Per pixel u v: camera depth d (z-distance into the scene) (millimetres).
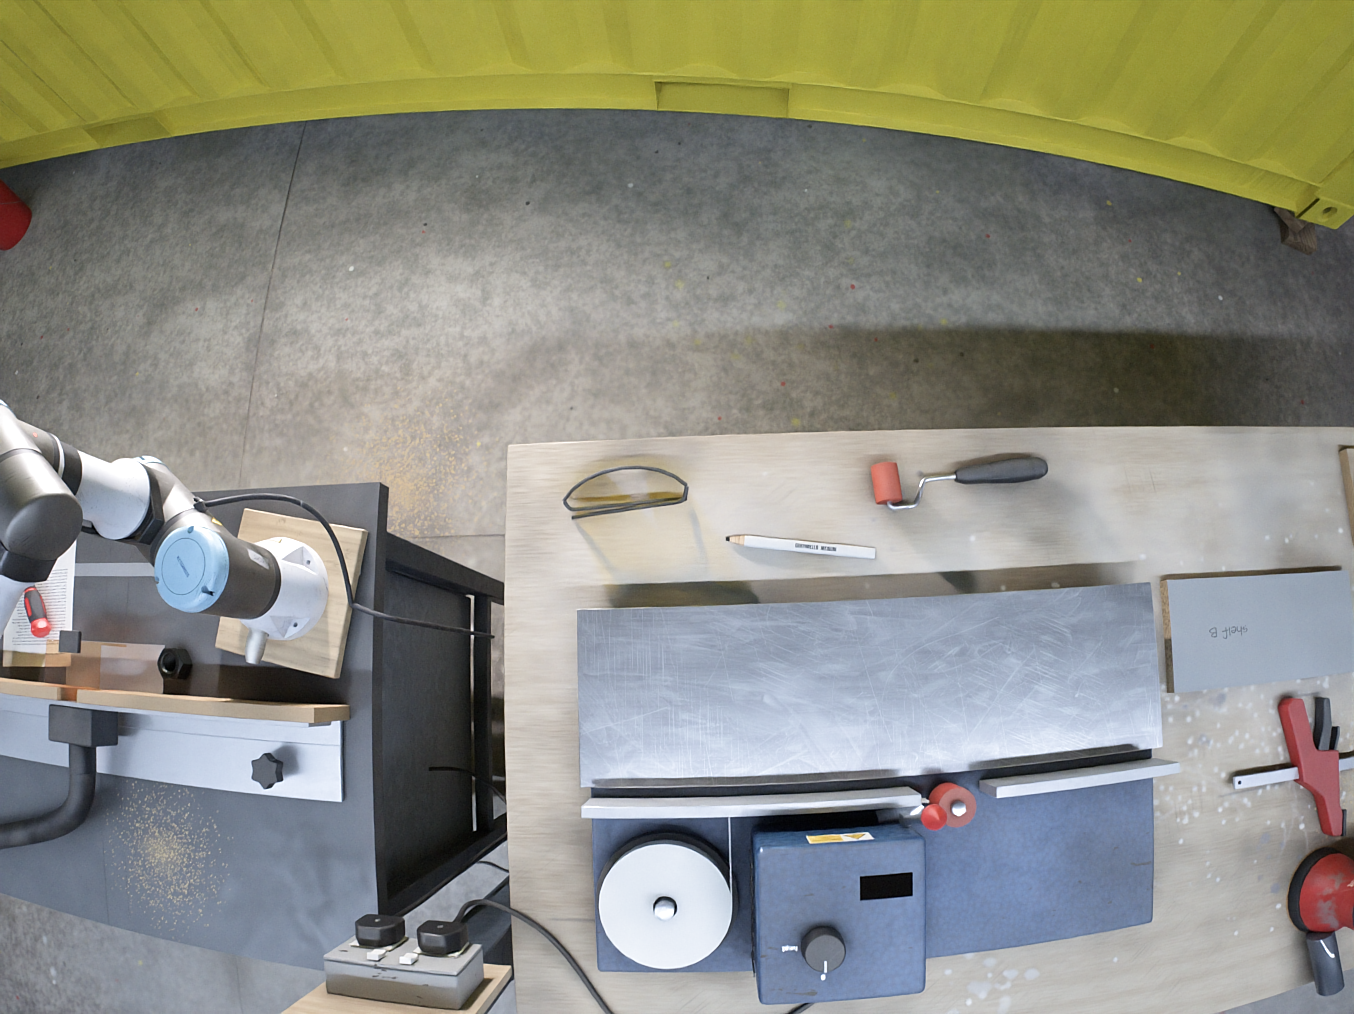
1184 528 860
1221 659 804
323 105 2019
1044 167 1991
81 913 807
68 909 809
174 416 1949
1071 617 785
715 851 742
